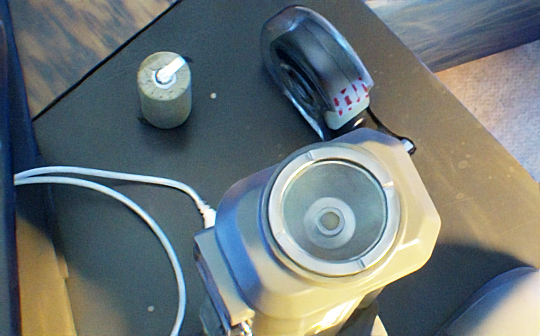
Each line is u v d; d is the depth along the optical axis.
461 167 0.718
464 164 0.718
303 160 0.345
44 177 0.661
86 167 0.688
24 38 0.702
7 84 0.559
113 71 0.704
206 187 0.694
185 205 0.690
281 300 0.343
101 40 0.708
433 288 0.697
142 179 0.685
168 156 0.696
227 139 0.703
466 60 1.507
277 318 0.347
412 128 0.720
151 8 0.717
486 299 0.668
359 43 0.729
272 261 0.343
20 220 0.656
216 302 0.384
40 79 0.697
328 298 0.348
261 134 0.707
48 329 0.643
